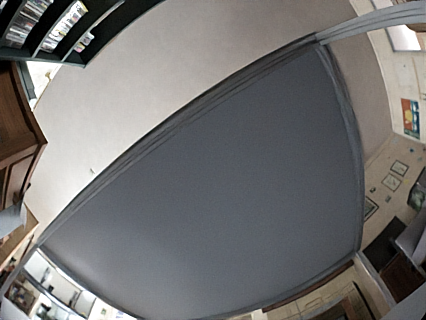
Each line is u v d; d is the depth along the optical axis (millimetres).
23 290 1364
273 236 584
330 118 434
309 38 327
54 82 1899
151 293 761
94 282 780
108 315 2550
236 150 471
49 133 2181
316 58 376
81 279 794
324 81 398
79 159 2336
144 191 516
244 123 447
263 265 651
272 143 464
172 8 1649
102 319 2314
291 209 542
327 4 1451
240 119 443
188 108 400
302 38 359
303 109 429
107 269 693
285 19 1656
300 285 763
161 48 1844
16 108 313
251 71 368
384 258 864
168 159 481
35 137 366
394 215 1206
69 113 2086
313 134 453
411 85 1079
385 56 1402
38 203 2735
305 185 510
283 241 598
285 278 712
